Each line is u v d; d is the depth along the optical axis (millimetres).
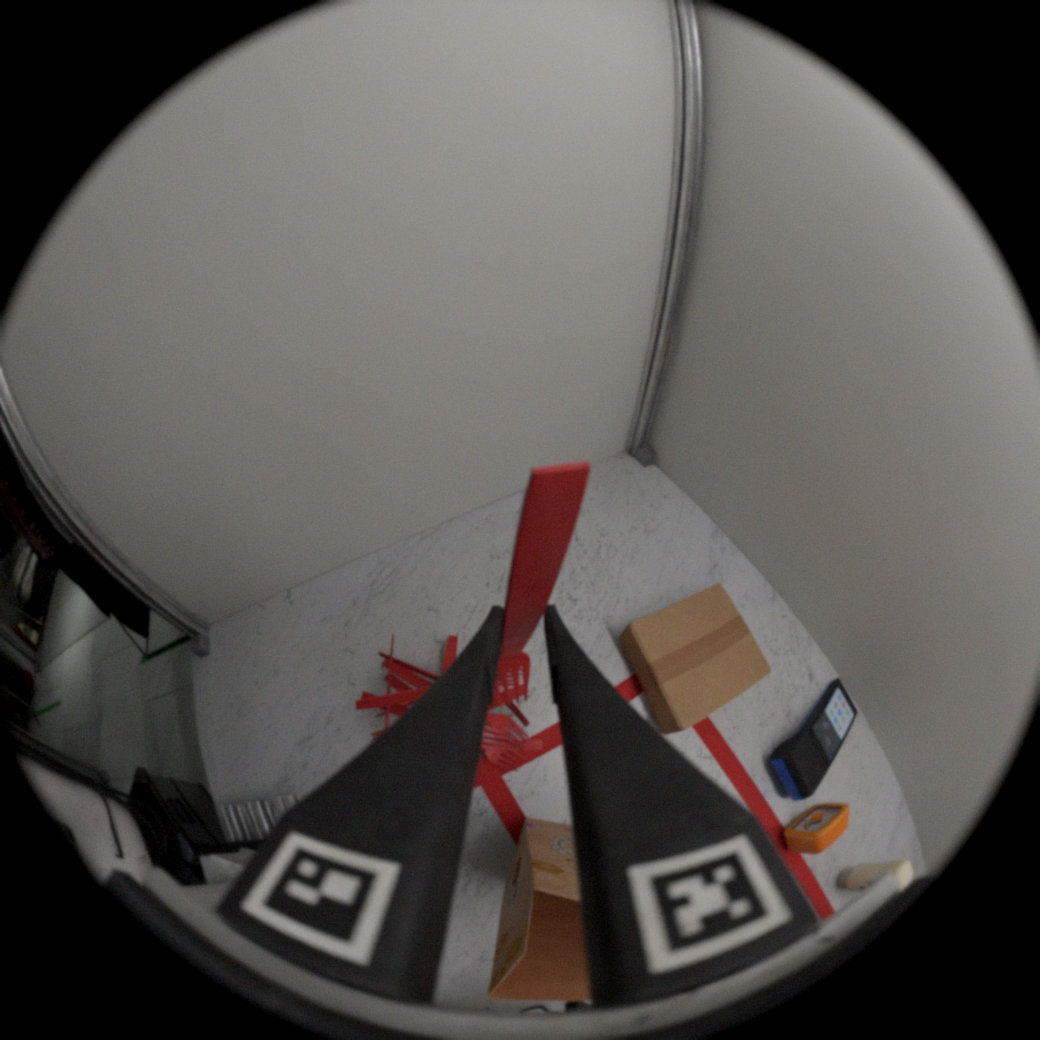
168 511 279
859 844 140
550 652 95
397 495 476
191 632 381
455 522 566
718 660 353
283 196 152
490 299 336
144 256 99
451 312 327
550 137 200
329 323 270
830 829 156
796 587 419
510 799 309
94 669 795
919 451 181
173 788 496
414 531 546
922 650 196
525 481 596
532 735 360
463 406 427
